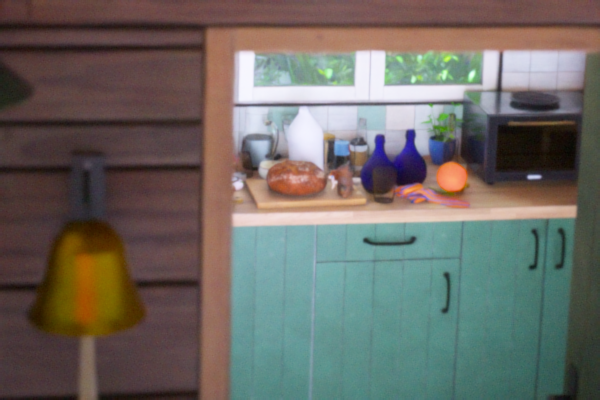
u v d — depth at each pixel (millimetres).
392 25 1715
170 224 1703
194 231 1710
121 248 1566
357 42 1702
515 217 4520
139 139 1677
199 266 1719
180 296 1721
